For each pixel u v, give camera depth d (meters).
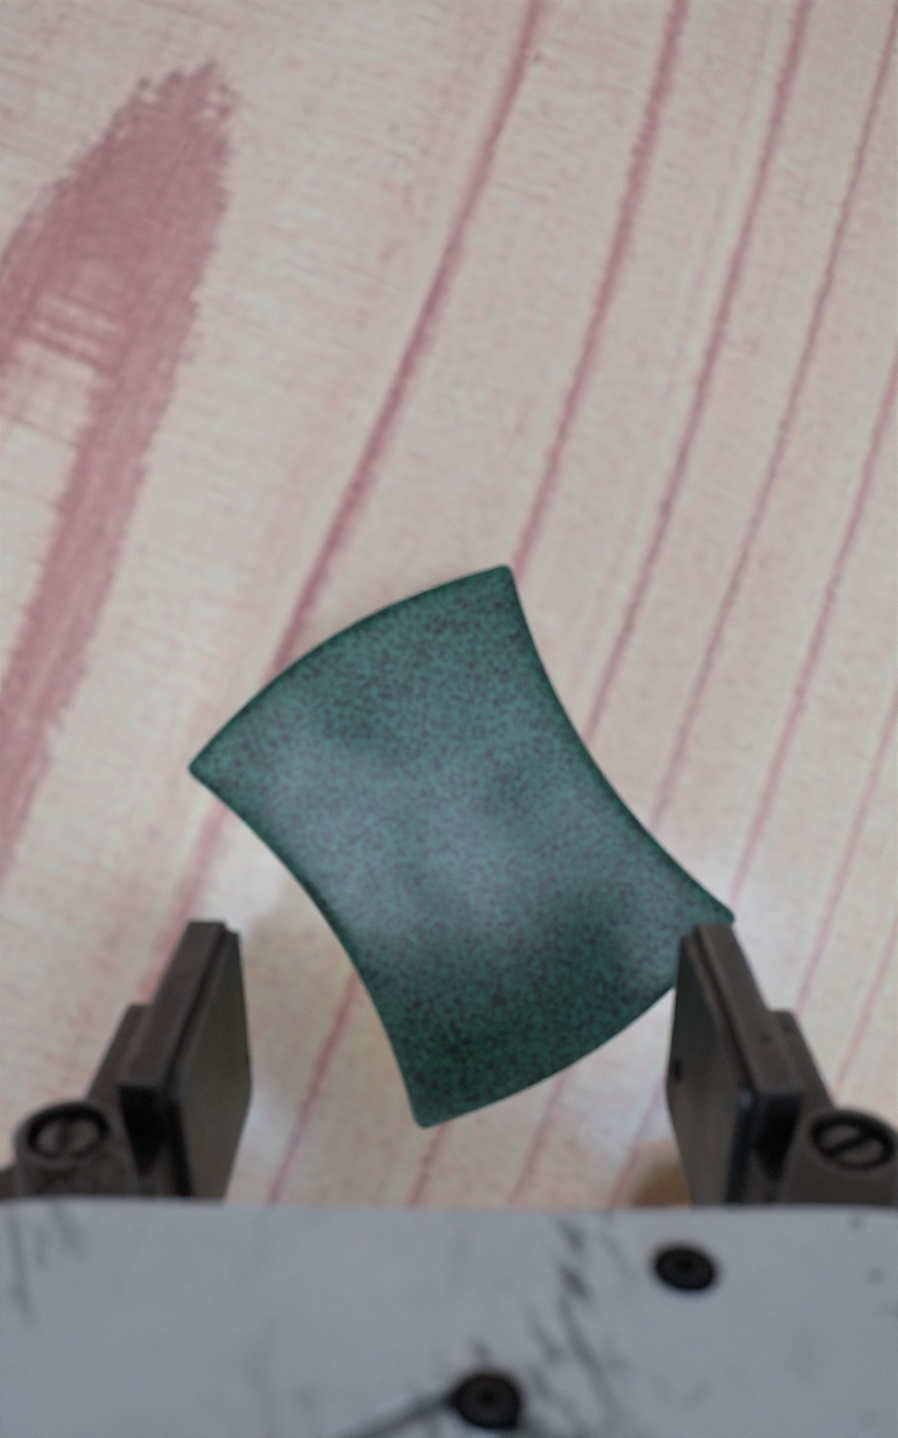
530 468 0.235
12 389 0.232
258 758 0.201
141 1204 0.087
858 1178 0.109
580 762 0.204
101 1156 0.113
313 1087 0.224
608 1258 0.082
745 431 0.238
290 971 0.226
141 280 0.235
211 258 0.236
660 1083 0.227
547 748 0.204
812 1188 0.108
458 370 0.236
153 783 0.227
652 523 0.236
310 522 0.233
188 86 0.239
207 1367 0.072
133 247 0.235
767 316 0.240
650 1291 0.079
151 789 0.227
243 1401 0.070
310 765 0.202
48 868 0.225
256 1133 0.223
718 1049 0.131
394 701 0.203
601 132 0.242
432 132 0.240
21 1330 0.075
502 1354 0.073
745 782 0.232
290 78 0.240
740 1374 0.071
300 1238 0.084
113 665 0.229
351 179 0.239
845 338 0.241
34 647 0.228
